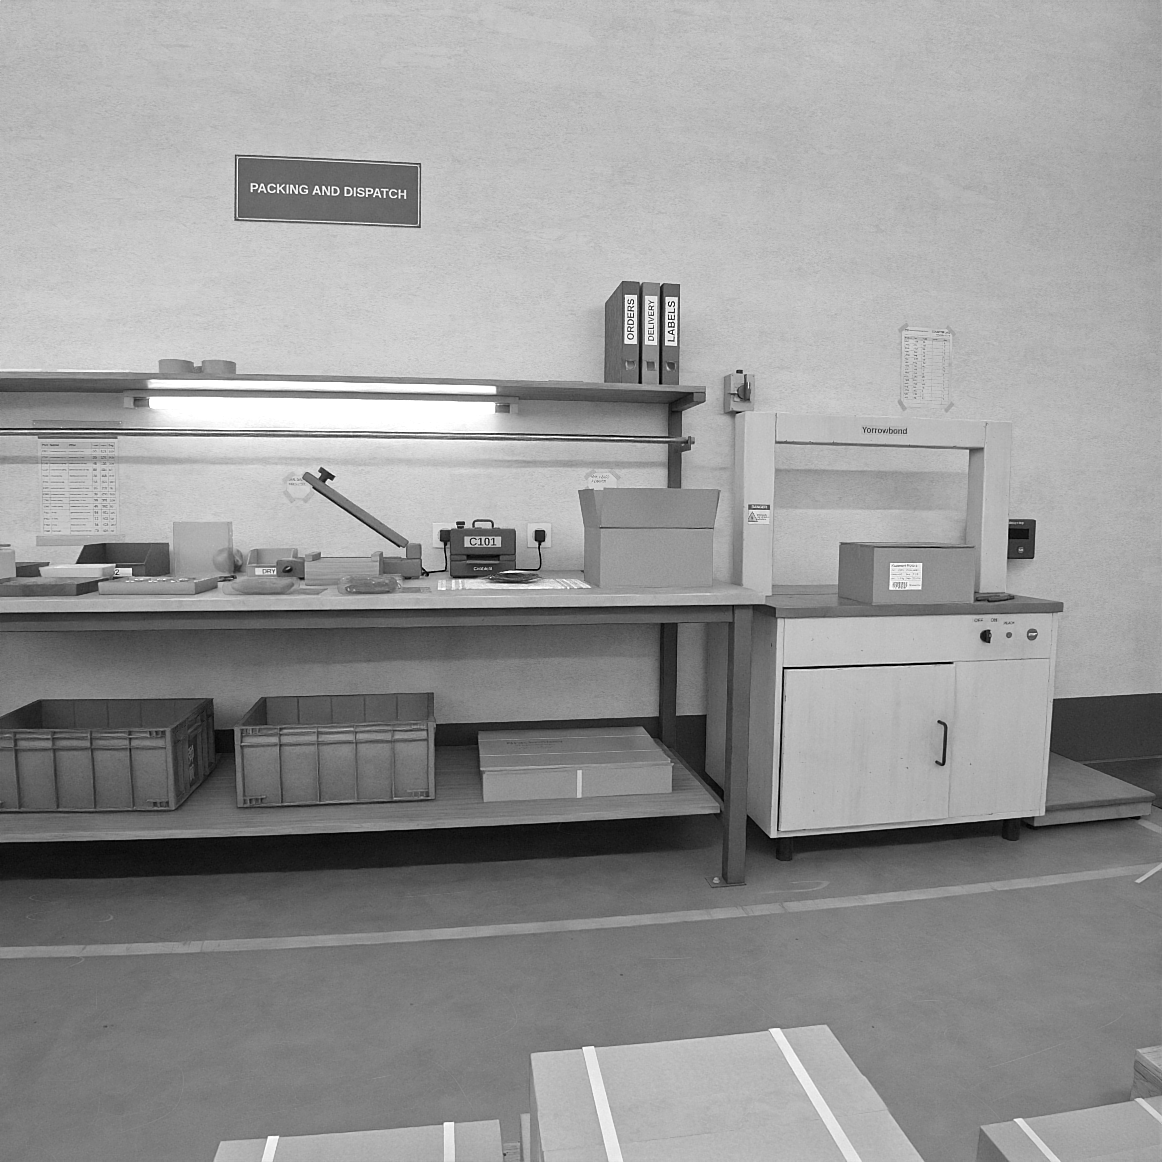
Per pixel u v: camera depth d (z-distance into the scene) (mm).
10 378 2228
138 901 2034
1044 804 2421
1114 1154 1003
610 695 2898
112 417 2563
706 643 2941
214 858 2308
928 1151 1232
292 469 2667
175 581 2066
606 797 2299
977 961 1786
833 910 2039
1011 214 3006
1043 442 3099
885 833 2533
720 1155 669
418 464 2731
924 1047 1492
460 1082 1404
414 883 2183
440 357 2715
